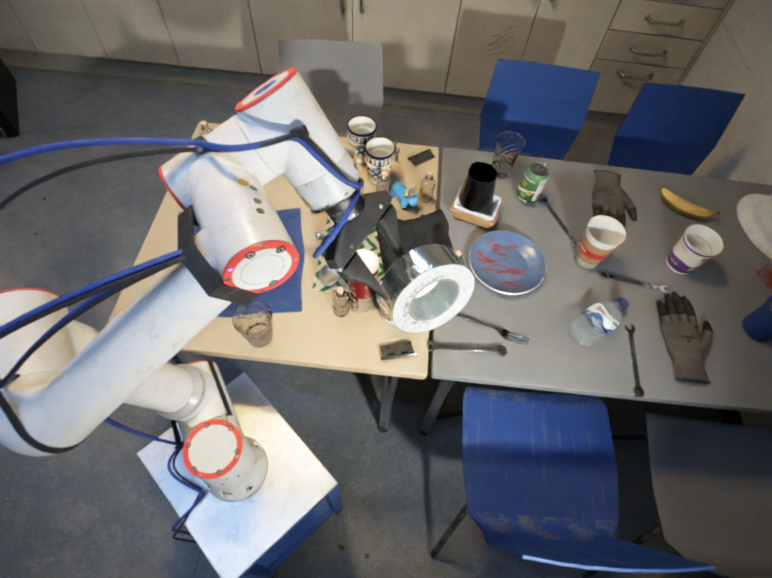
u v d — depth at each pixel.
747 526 1.197
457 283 0.674
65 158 2.306
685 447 1.280
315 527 1.410
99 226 2.104
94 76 2.642
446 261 0.642
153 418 1.681
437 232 1.239
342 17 2.195
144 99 2.562
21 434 0.541
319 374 1.803
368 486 1.605
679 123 1.660
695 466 1.259
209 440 0.930
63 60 2.599
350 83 1.687
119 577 1.426
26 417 0.542
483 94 2.474
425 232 1.239
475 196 1.199
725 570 1.076
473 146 2.512
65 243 2.046
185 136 2.430
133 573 1.434
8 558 1.432
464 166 1.399
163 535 1.492
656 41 2.147
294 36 2.297
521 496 1.207
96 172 2.269
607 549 1.030
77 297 0.441
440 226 1.239
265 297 1.126
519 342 1.107
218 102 2.582
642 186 1.400
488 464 1.234
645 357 1.105
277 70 2.466
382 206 0.624
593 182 1.396
